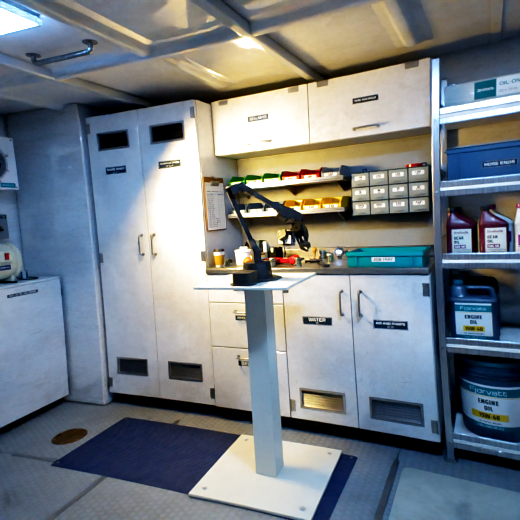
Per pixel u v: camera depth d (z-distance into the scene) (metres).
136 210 2.949
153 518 2.002
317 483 2.127
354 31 2.117
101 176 3.041
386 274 2.314
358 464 2.288
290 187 2.908
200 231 2.761
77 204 3.124
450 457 2.303
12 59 2.210
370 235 2.797
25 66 2.265
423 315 2.257
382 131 2.439
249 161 3.091
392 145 2.698
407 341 2.300
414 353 2.292
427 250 2.348
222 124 2.832
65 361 3.255
